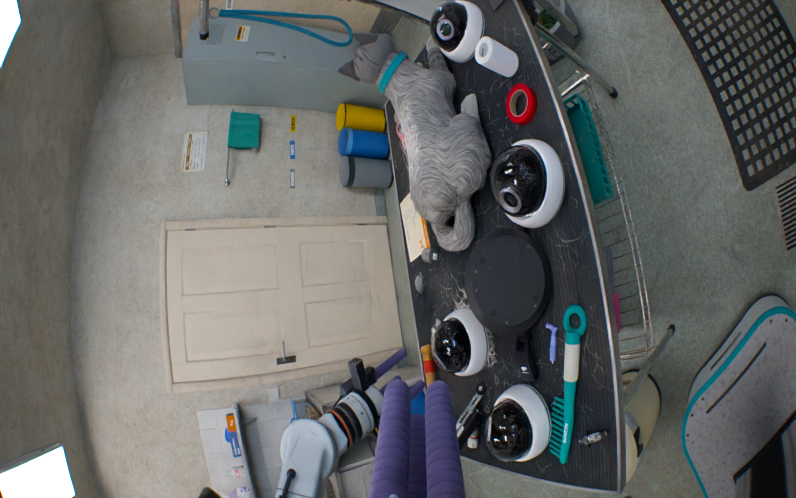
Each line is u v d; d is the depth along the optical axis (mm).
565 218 427
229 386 1623
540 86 449
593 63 1013
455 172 505
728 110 548
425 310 768
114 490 821
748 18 372
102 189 1267
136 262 1398
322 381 2016
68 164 919
